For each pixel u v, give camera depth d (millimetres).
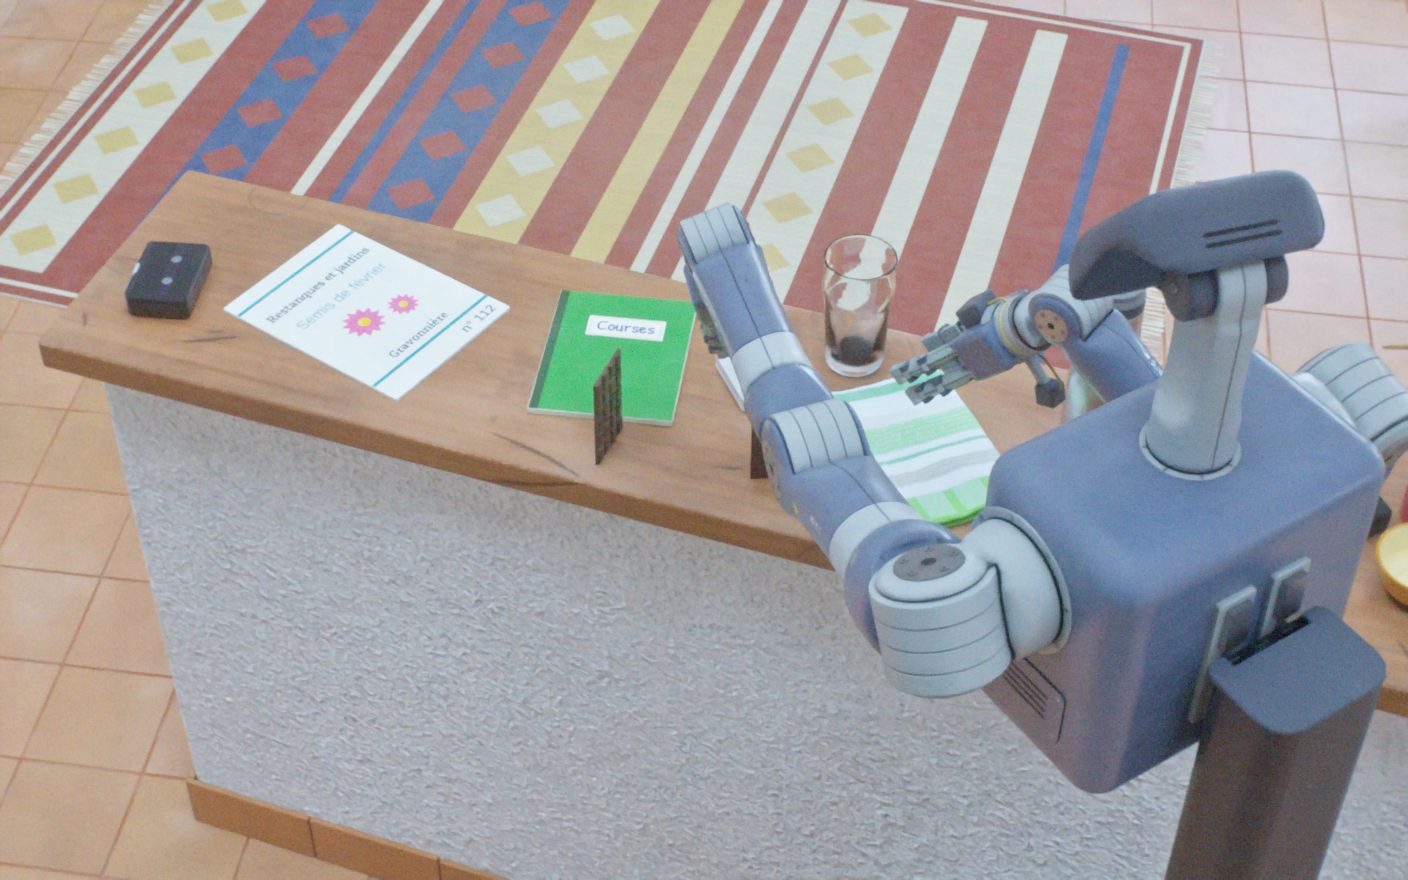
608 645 2784
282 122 4747
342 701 3064
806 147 4684
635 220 4496
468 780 3084
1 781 3445
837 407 2018
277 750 3203
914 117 4767
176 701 3569
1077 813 2687
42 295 4318
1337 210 4543
